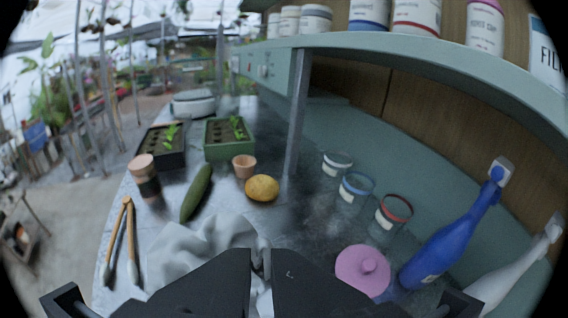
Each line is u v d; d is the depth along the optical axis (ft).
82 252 2.310
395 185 1.148
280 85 1.297
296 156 1.432
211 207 1.128
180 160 1.409
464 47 0.228
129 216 0.856
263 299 0.664
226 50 4.291
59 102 6.412
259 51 1.630
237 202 1.198
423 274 0.573
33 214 1.436
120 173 5.266
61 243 2.087
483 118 0.587
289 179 1.473
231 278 0.215
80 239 2.564
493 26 0.190
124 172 5.370
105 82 4.675
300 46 0.957
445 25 0.620
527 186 0.303
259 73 1.499
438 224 0.810
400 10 0.478
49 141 4.223
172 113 2.493
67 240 2.287
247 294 0.221
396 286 0.691
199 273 0.215
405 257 0.848
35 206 2.254
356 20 0.694
